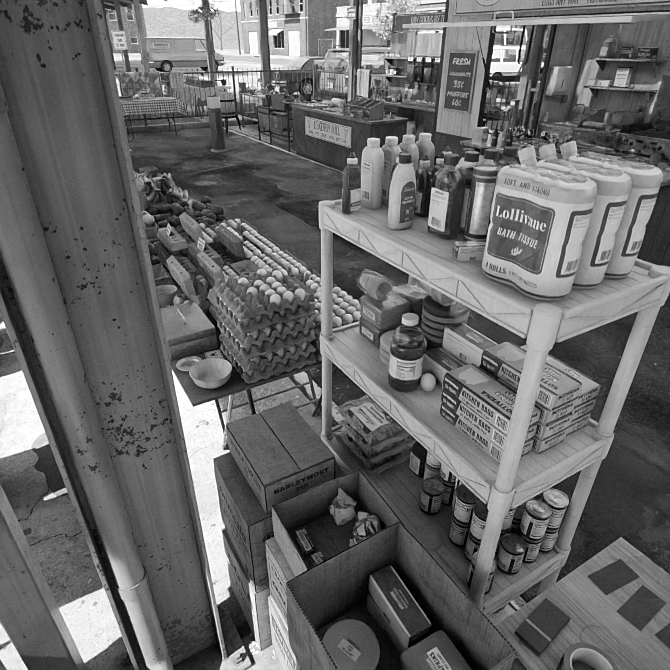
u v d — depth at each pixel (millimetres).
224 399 3010
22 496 2362
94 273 1004
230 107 11477
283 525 1345
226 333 1932
